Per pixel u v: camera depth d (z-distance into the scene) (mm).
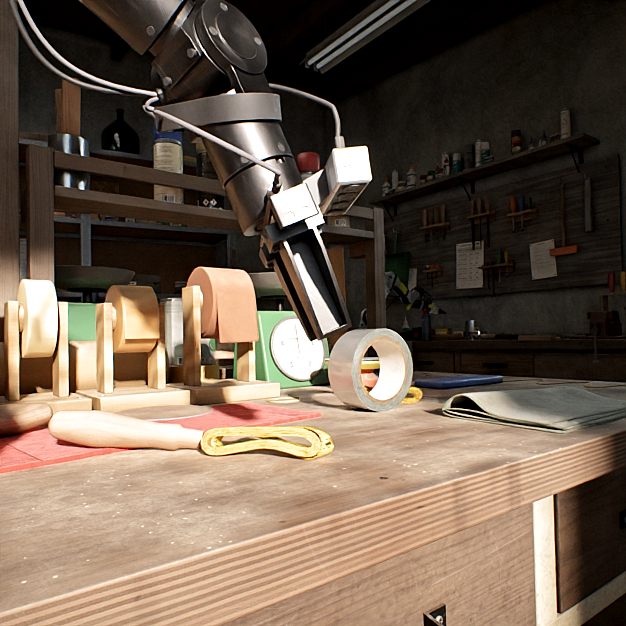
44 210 947
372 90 4127
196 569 234
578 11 2828
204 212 1141
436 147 3613
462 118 3438
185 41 350
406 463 395
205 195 1187
